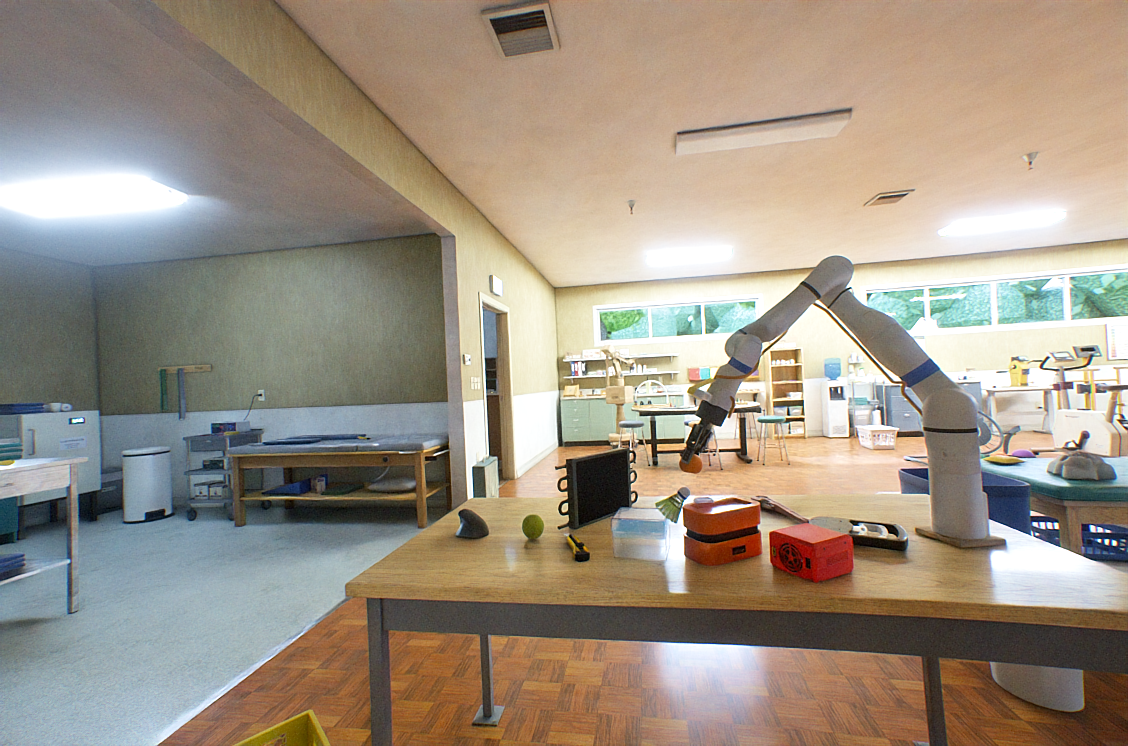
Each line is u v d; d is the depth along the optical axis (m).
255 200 3.732
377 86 2.906
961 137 3.948
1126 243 7.739
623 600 0.894
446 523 1.408
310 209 3.958
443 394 4.691
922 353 1.139
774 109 3.358
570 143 3.706
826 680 1.776
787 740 1.499
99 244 4.658
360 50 2.600
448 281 4.368
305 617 2.473
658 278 8.874
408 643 2.170
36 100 2.483
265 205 3.836
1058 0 2.570
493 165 4.017
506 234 5.880
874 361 1.205
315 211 4.006
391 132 3.279
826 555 0.900
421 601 1.002
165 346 5.238
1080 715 1.598
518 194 4.658
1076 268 7.834
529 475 6.120
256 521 4.432
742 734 1.529
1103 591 0.832
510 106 3.175
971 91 3.306
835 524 1.135
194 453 5.164
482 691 1.657
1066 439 5.664
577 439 8.664
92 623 2.574
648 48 2.680
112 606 2.765
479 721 1.636
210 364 5.132
